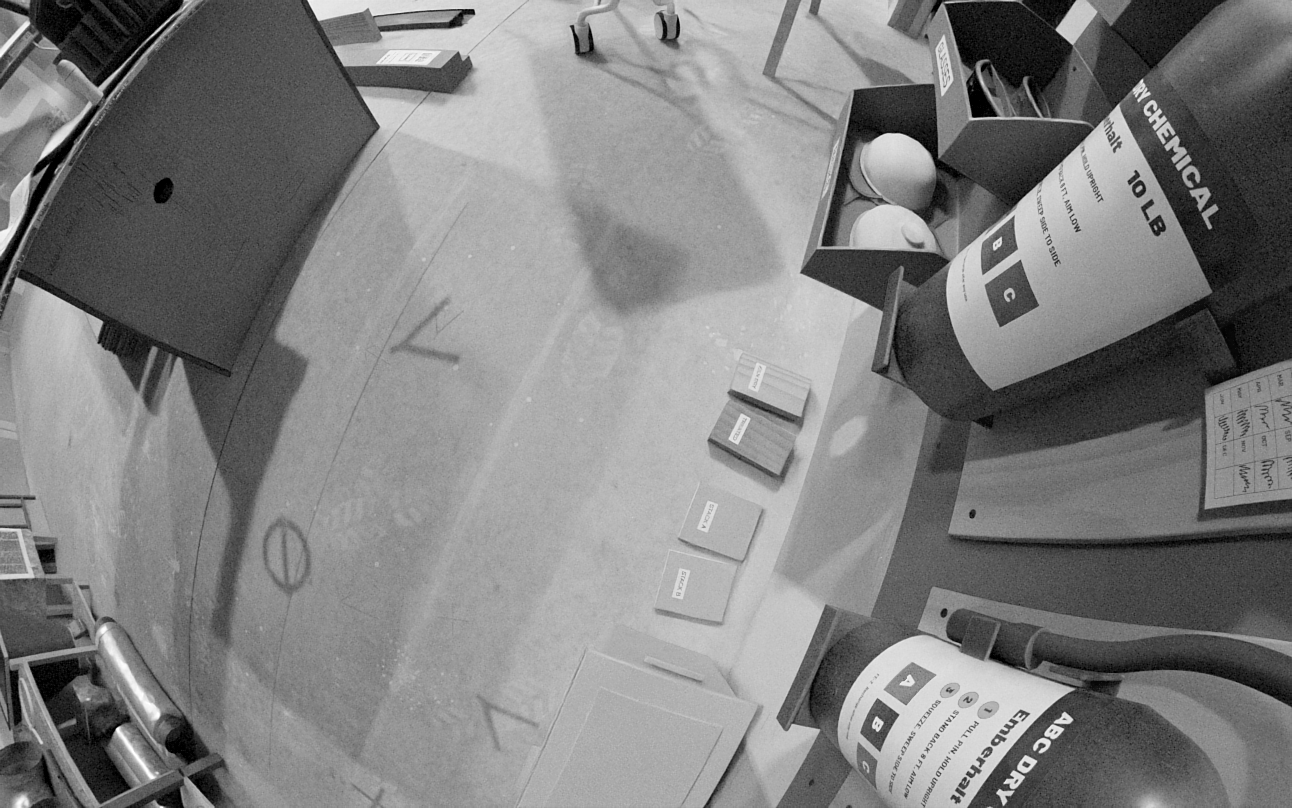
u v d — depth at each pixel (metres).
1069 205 0.136
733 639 0.795
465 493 0.850
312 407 0.881
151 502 0.796
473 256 0.968
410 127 1.073
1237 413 0.061
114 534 0.746
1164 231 0.078
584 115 1.074
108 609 0.660
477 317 0.933
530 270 0.960
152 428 0.850
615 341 0.925
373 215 0.998
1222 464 0.068
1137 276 0.104
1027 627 0.152
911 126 0.490
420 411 0.885
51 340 0.926
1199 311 0.074
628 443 0.879
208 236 0.669
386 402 0.888
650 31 1.180
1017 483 0.264
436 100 1.099
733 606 0.810
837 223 0.486
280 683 0.721
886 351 0.314
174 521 0.792
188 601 0.741
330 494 0.839
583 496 0.854
